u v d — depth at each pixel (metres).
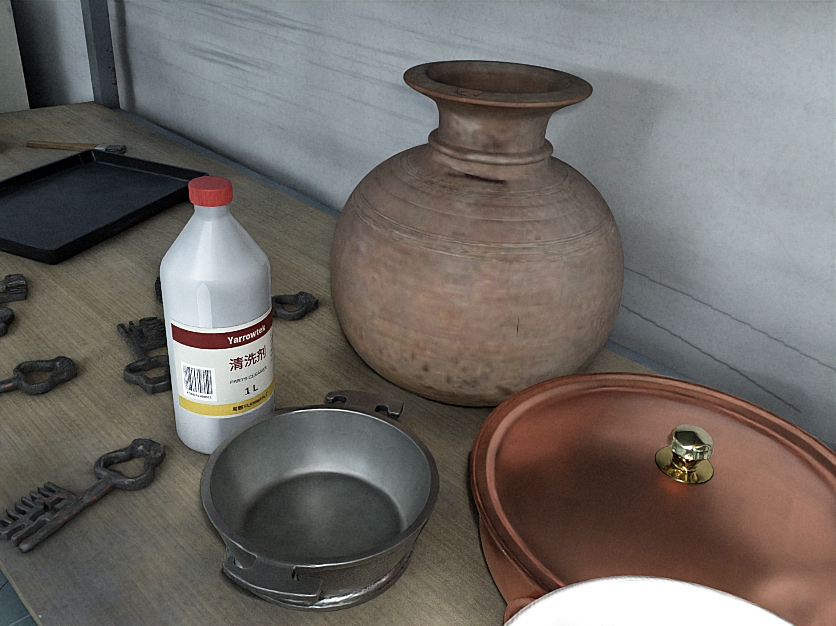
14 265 0.978
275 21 1.271
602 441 0.566
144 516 0.616
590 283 0.682
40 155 1.345
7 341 0.824
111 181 1.245
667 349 0.930
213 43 1.420
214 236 0.604
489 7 0.961
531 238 0.656
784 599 0.463
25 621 0.754
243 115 1.422
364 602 0.555
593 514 0.506
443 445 0.718
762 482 0.537
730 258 0.838
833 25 0.700
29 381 0.764
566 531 0.500
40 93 2.084
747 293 0.836
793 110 0.746
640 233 0.907
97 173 1.273
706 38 0.784
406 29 1.071
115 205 1.159
